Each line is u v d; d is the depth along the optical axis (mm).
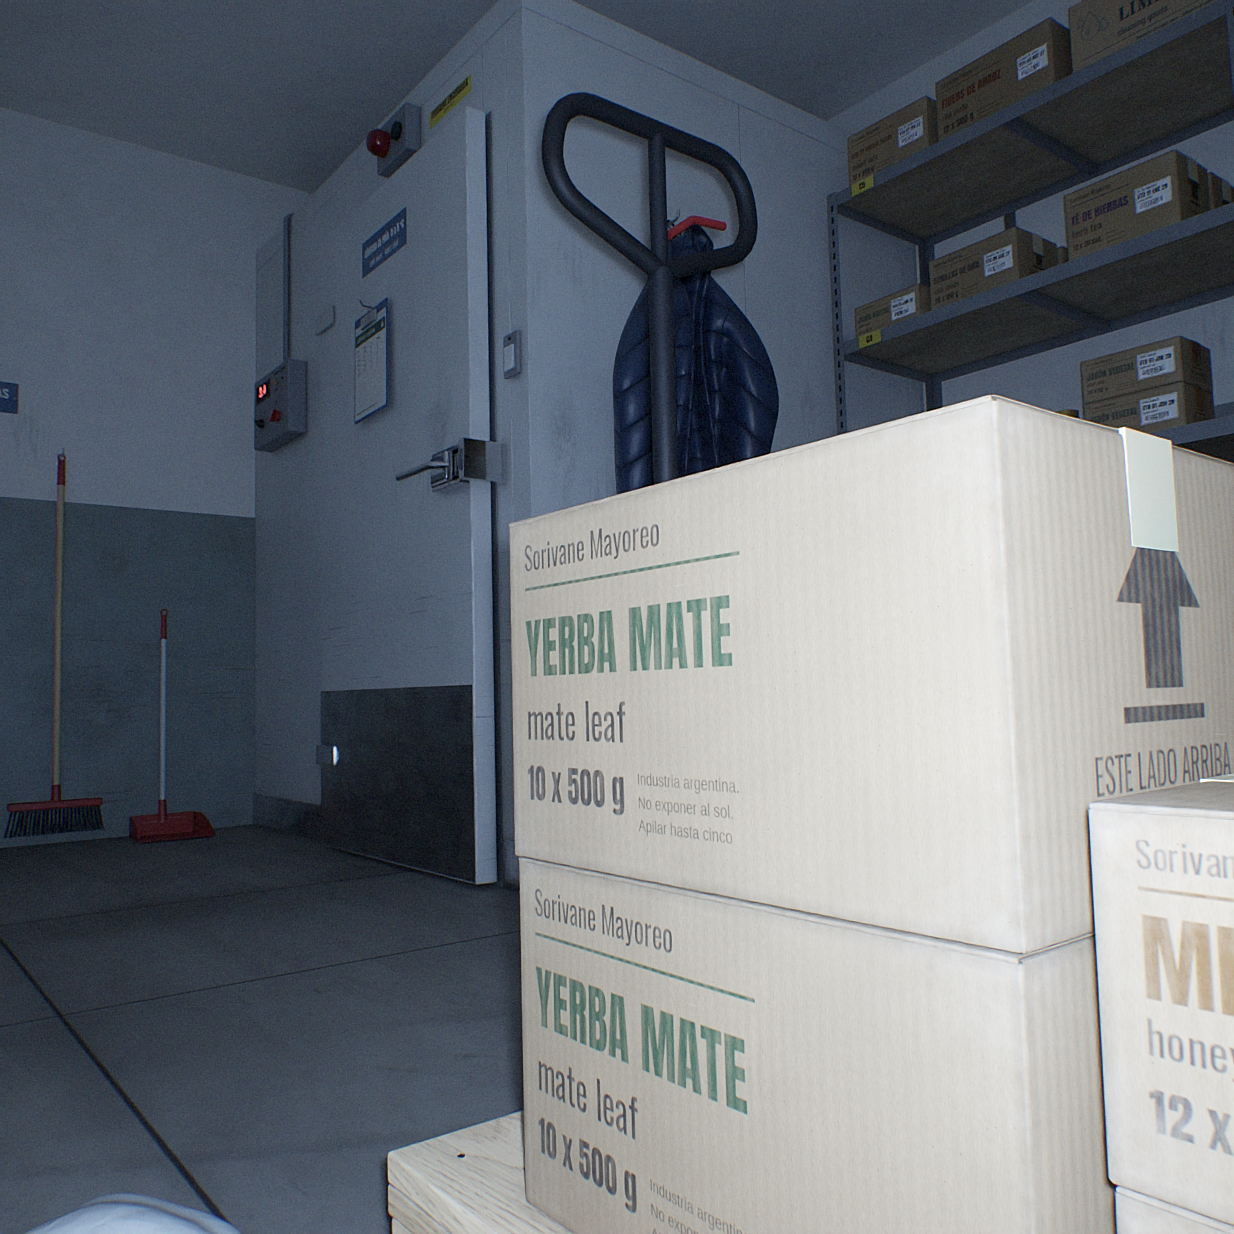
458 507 2622
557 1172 632
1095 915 383
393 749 2875
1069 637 429
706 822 531
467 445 2517
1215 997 349
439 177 2757
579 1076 617
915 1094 430
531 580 666
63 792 3602
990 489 410
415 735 2772
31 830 3534
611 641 598
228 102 3661
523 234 2554
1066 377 3102
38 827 3495
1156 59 2519
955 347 3200
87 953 1957
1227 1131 344
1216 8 2314
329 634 3263
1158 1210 365
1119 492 467
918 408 3481
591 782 609
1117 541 461
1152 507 485
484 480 2545
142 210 3916
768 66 3532
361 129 3861
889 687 445
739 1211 508
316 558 3562
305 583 3636
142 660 3794
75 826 3581
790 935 487
